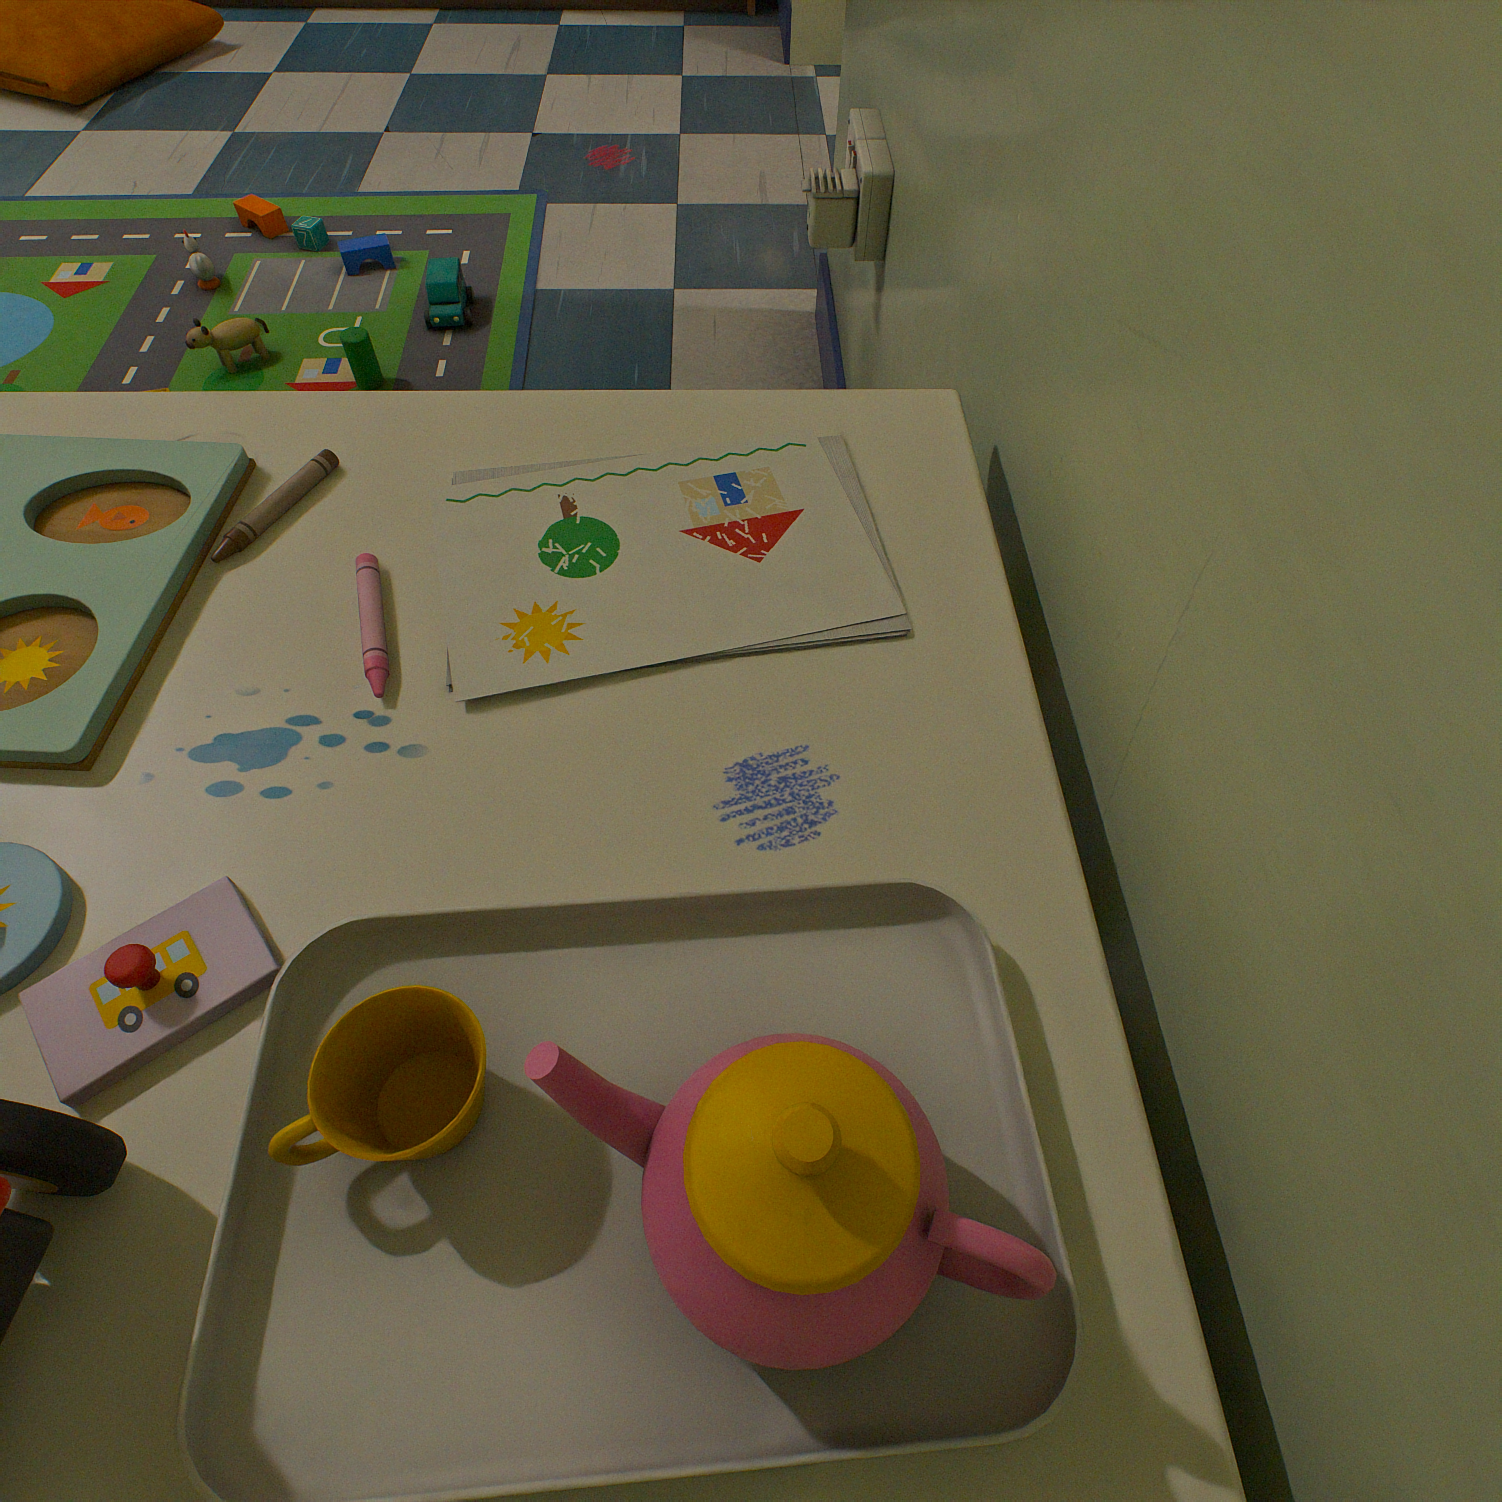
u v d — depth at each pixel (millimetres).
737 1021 334
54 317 1510
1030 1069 329
